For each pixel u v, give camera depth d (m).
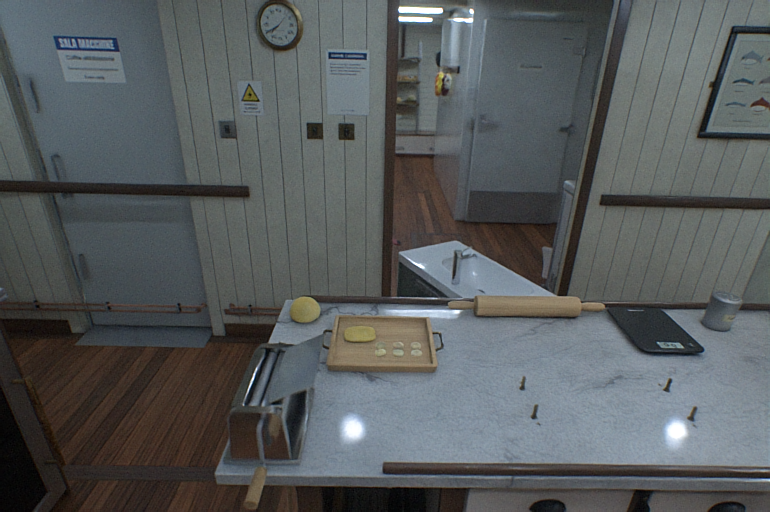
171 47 2.076
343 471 0.796
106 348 2.616
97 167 2.381
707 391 1.015
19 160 2.298
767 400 0.993
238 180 2.349
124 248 2.583
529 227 4.714
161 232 2.542
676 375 1.065
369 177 2.346
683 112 2.211
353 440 0.862
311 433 0.875
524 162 4.511
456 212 4.816
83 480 1.810
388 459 0.823
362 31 2.052
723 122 2.227
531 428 0.900
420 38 7.493
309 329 1.208
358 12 2.019
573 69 4.140
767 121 2.226
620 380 1.043
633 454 0.845
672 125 2.237
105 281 2.675
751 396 1.003
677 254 2.544
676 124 2.235
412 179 6.442
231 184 2.358
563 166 4.606
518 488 0.848
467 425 0.904
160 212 2.491
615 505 0.870
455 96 4.939
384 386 1.006
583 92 4.297
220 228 2.463
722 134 2.238
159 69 2.176
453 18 5.184
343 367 1.044
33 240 2.489
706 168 2.332
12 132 2.238
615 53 2.084
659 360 1.118
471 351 1.135
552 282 3.245
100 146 2.334
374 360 1.078
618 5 2.011
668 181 2.361
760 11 2.025
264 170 2.327
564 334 1.216
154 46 2.133
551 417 0.930
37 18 2.082
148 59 2.157
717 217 2.449
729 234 2.493
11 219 2.435
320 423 0.900
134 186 2.343
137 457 1.918
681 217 2.448
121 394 2.269
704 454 0.849
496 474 0.791
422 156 7.855
